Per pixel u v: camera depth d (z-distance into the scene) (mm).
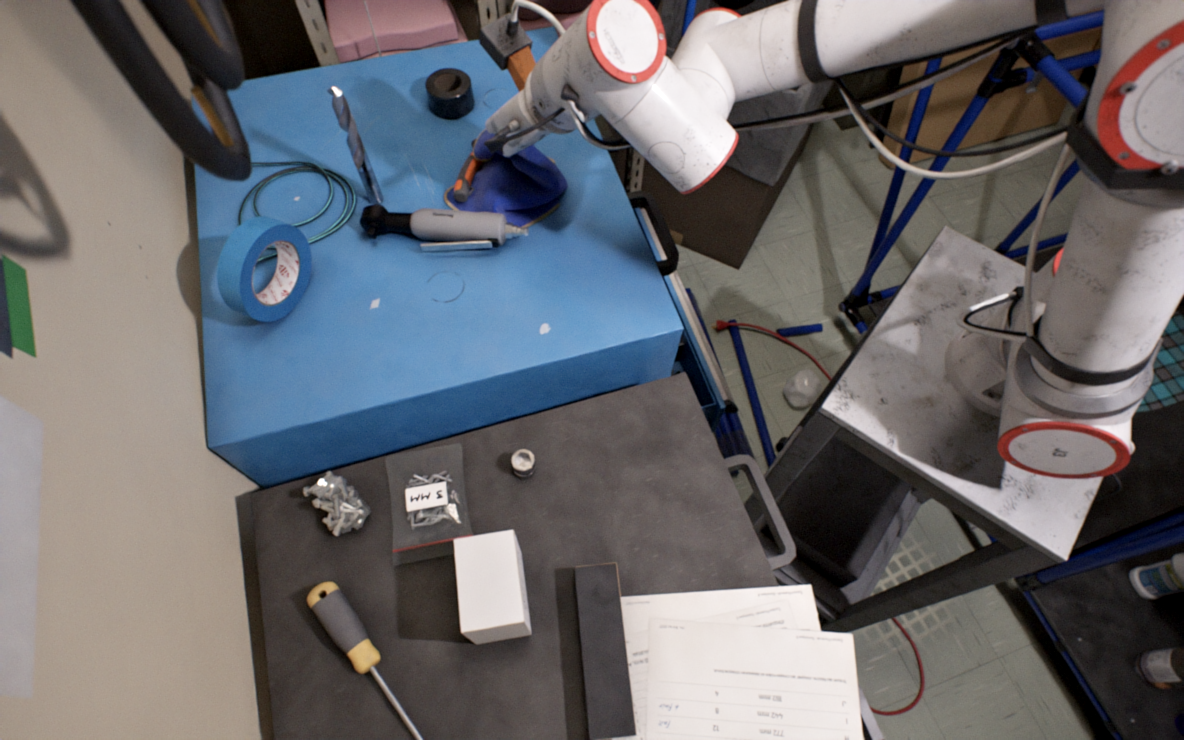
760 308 2067
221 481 757
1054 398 648
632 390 814
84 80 732
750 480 805
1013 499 835
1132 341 562
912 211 1550
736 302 2076
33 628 413
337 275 848
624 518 741
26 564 423
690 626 689
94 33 259
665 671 669
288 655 671
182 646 572
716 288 2099
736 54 637
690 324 1319
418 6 1167
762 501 785
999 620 1654
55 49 687
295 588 701
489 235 842
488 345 805
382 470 762
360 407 765
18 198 540
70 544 472
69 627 445
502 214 849
